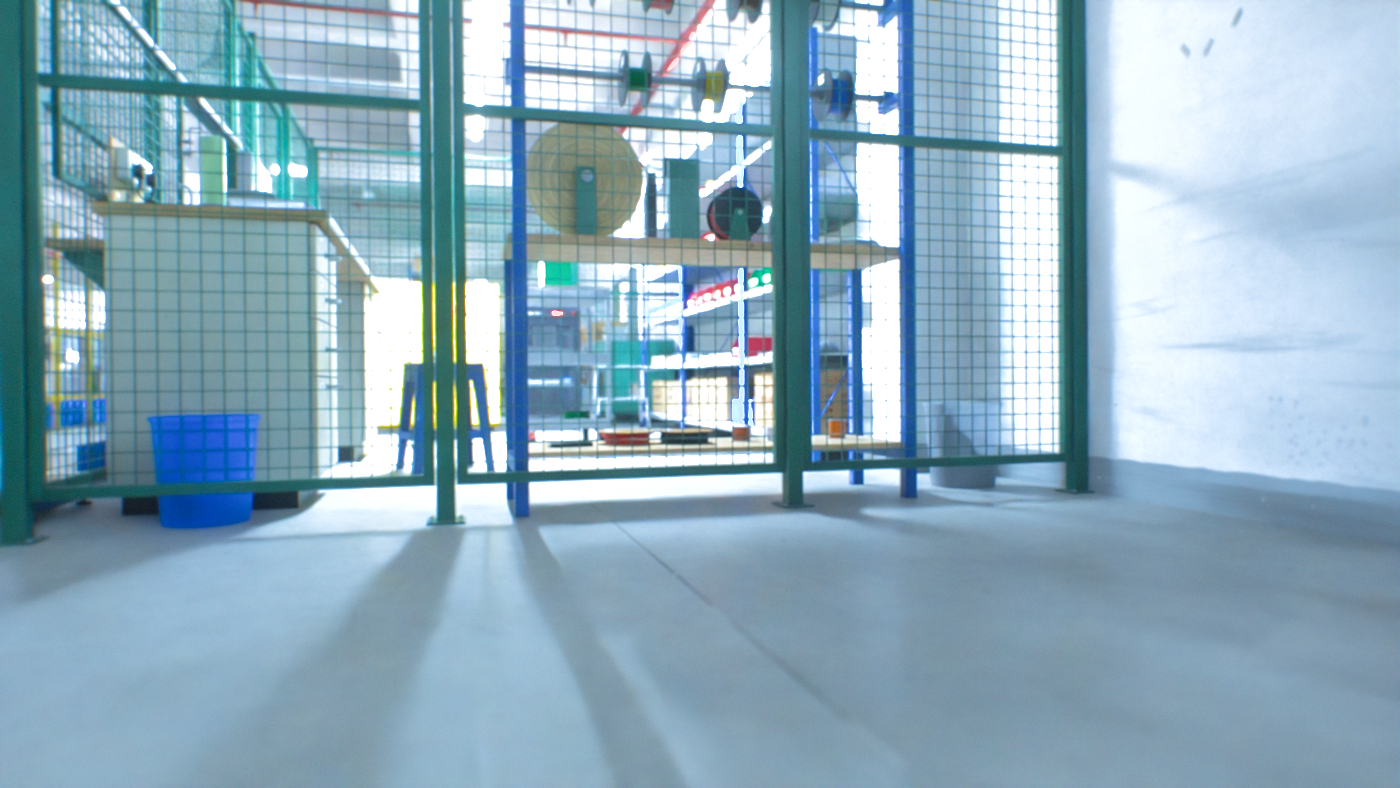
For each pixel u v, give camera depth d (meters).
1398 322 1.987
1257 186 2.329
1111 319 2.846
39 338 2.160
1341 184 2.110
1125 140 2.780
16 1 2.136
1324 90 2.149
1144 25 2.700
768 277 4.648
